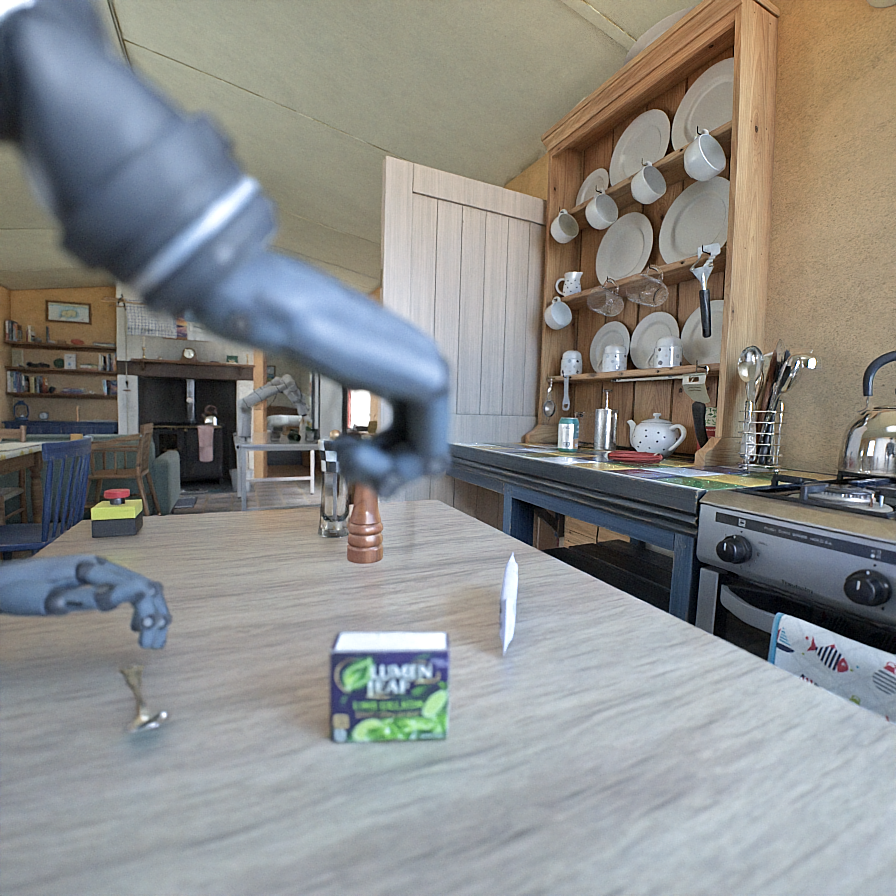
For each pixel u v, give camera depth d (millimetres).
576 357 1807
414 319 1716
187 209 131
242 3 1569
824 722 354
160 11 1647
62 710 341
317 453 7450
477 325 1835
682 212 1460
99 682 380
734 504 735
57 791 267
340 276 4542
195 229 134
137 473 3020
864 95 1023
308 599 570
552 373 1936
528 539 1402
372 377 170
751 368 1140
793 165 1175
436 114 2005
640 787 291
